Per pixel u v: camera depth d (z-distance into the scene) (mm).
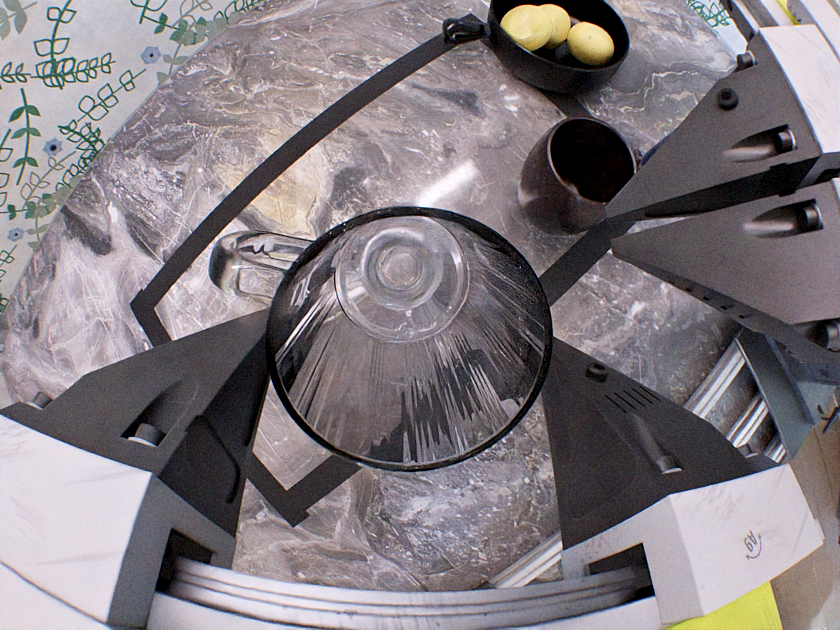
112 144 336
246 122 332
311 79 332
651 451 59
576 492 70
